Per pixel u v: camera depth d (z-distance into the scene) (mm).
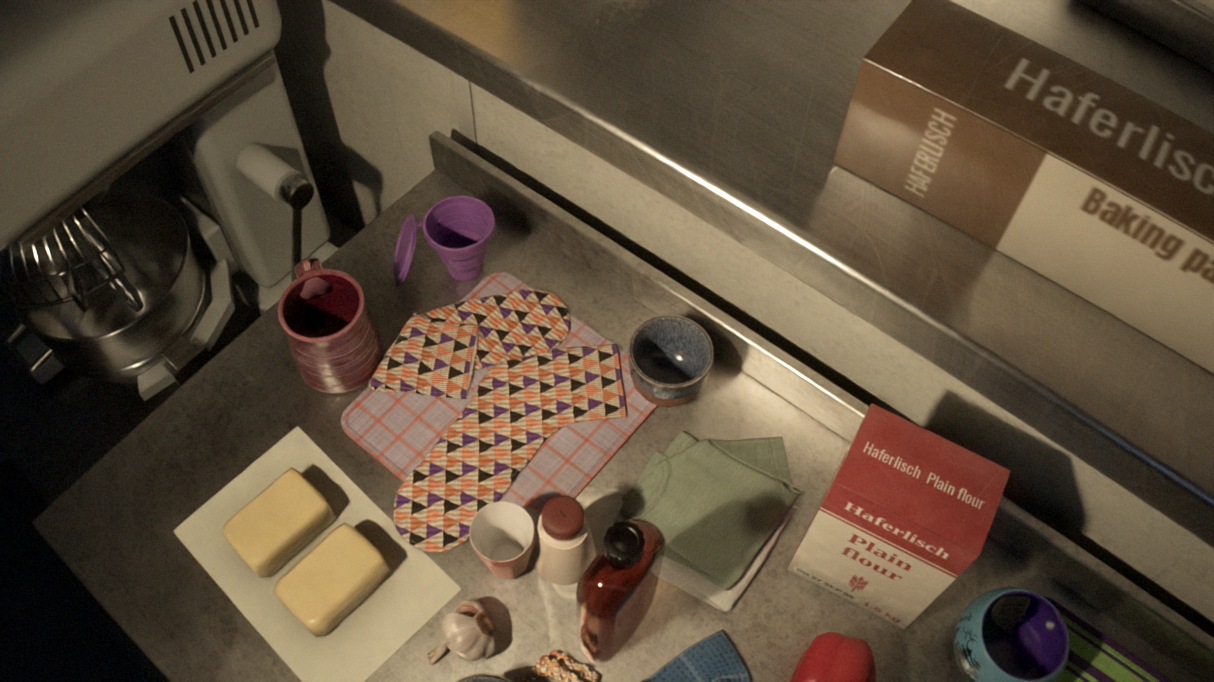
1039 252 441
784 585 943
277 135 1260
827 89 514
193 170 1235
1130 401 414
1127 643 912
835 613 928
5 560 1839
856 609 931
